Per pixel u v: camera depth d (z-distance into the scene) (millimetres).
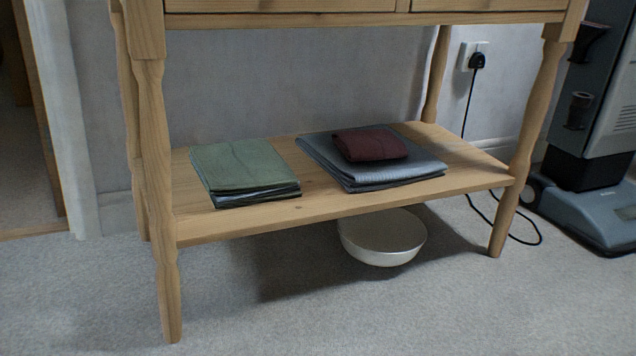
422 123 1453
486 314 1094
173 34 1110
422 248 1302
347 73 1346
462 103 1574
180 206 955
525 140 1130
